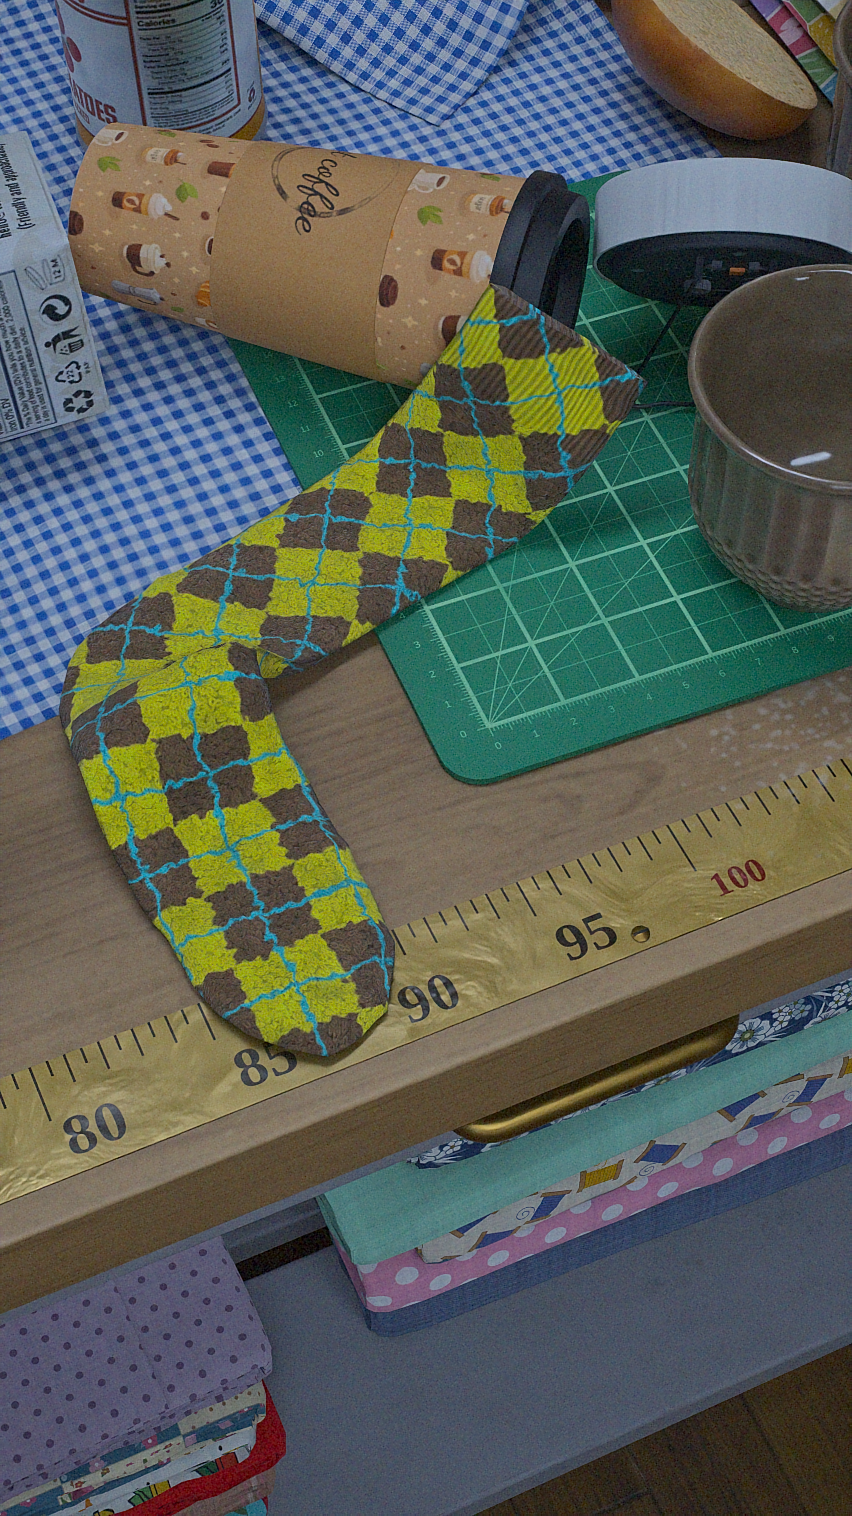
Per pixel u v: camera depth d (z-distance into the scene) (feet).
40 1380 3.373
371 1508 3.897
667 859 2.263
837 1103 4.004
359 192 2.432
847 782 2.319
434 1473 3.933
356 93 2.953
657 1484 4.821
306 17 2.953
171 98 2.741
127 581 2.467
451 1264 3.826
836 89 2.655
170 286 2.508
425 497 2.485
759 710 2.374
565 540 2.495
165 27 2.659
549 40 3.017
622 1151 3.698
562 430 2.399
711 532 2.345
